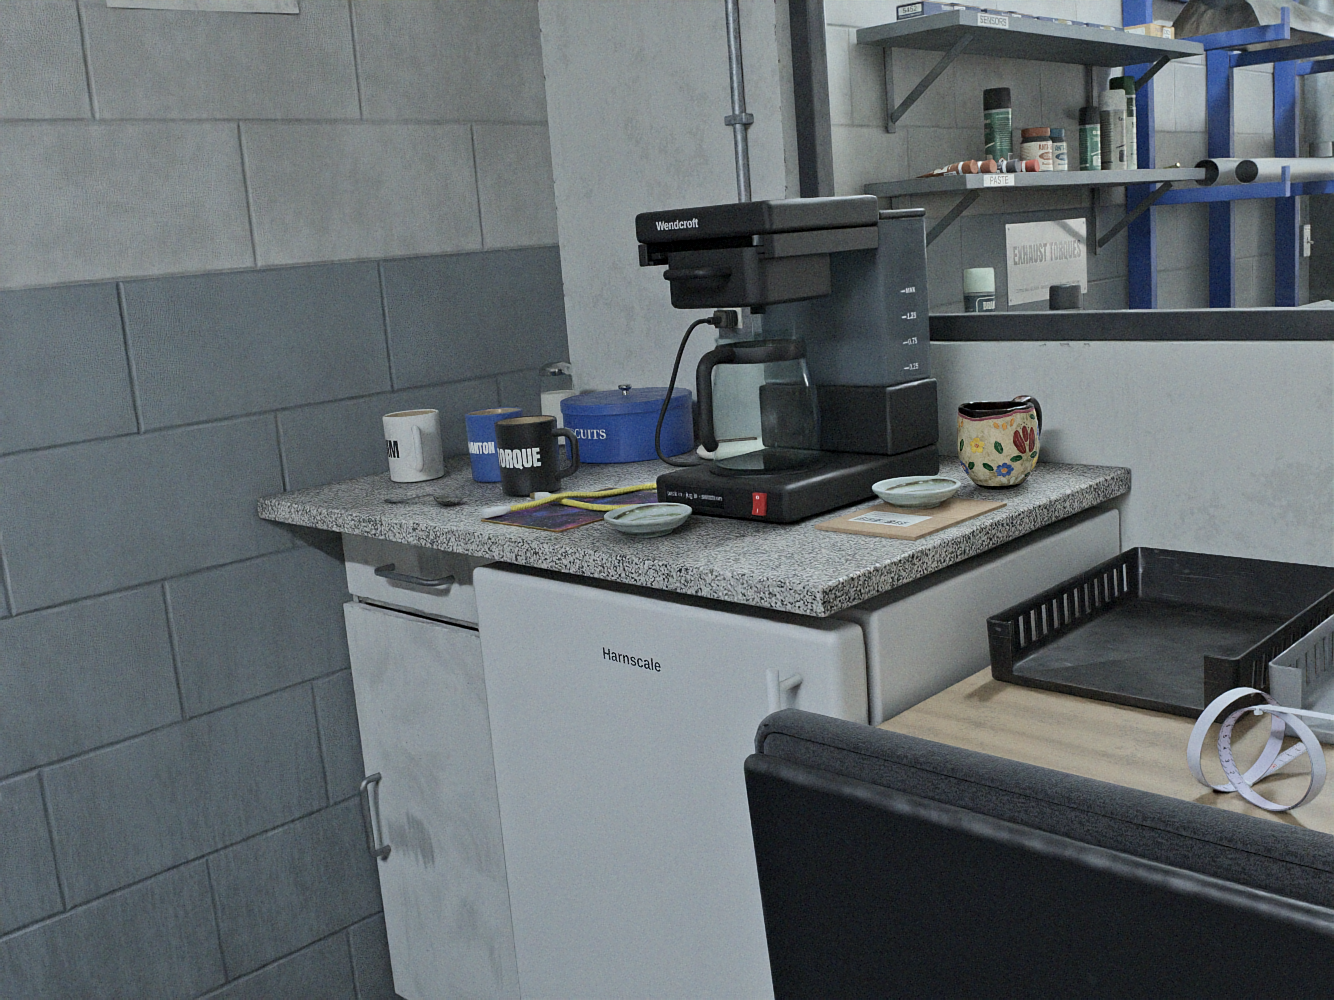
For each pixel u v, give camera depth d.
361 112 1.956
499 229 2.157
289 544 1.929
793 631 1.250
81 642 1.720
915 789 0.800
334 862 2.025
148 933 1.816
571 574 1.517
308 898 1.997
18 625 1.660
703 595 1.282
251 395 1.867
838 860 0.829
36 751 1.688
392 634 1.909
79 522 1.706
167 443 1.783
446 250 2.086
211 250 1.806
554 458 1.729
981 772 0.771
